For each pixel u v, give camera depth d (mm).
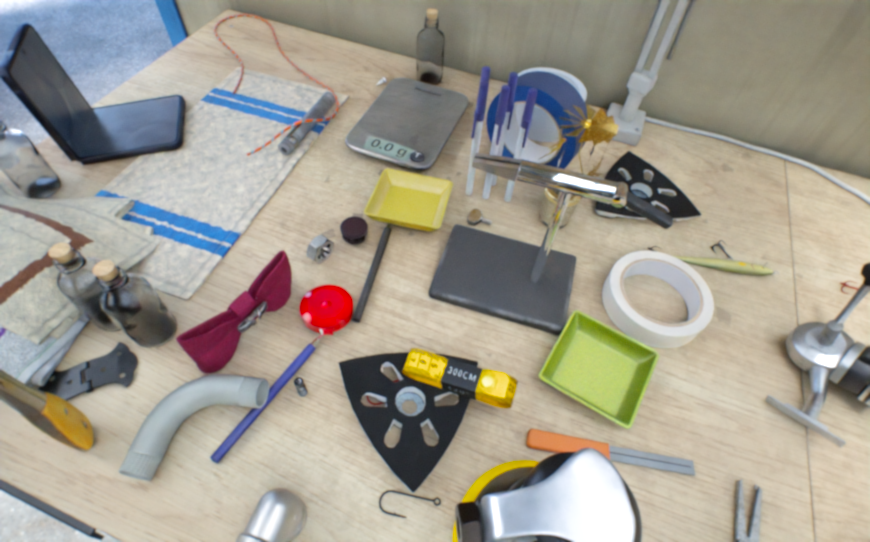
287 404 421
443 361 409
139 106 634
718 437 424
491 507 247
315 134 632
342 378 417
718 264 530
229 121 639
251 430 407
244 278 497
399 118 639
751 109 639
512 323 482
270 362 444
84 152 583
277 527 327
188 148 604
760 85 614
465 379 399
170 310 471
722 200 604
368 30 762
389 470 393
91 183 565
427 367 407
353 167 605
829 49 559
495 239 528
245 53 744
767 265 544
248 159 598
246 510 371
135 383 425
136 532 358
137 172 574
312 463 393
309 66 732
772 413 440
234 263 508
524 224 562
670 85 655
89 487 374
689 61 624
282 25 799
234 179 576
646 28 613
